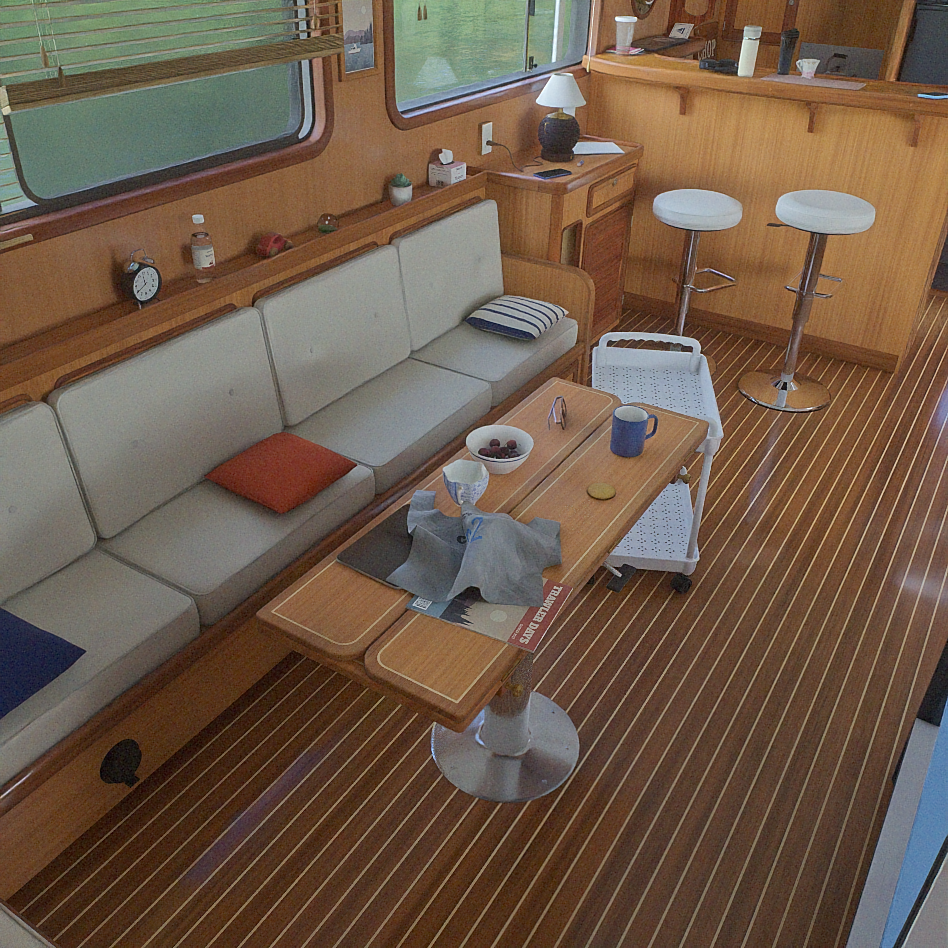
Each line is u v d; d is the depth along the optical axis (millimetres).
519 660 1562
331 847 2063
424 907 1947
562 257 3875
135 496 2345
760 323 4427
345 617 1618
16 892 1954
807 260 3683
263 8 2580
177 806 2145
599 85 4324
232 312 2548
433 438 2871
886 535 3127
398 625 1604
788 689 2508
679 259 4502
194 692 2205
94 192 2290
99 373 2219
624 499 1954
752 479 3406
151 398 2331
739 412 3845
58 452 2140
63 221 2186
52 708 1861
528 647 1559
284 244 2767
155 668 2089
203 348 2449
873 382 4115
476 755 2279
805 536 3111
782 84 3698
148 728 2101
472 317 3414
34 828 1890
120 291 2407
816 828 2136
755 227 4234
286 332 2703
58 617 2069
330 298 2836
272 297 2653
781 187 4093
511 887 1991
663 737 2355
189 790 2183
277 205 2807
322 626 1597
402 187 3174
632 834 2110
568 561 1768
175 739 2197
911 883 1011
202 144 2541
